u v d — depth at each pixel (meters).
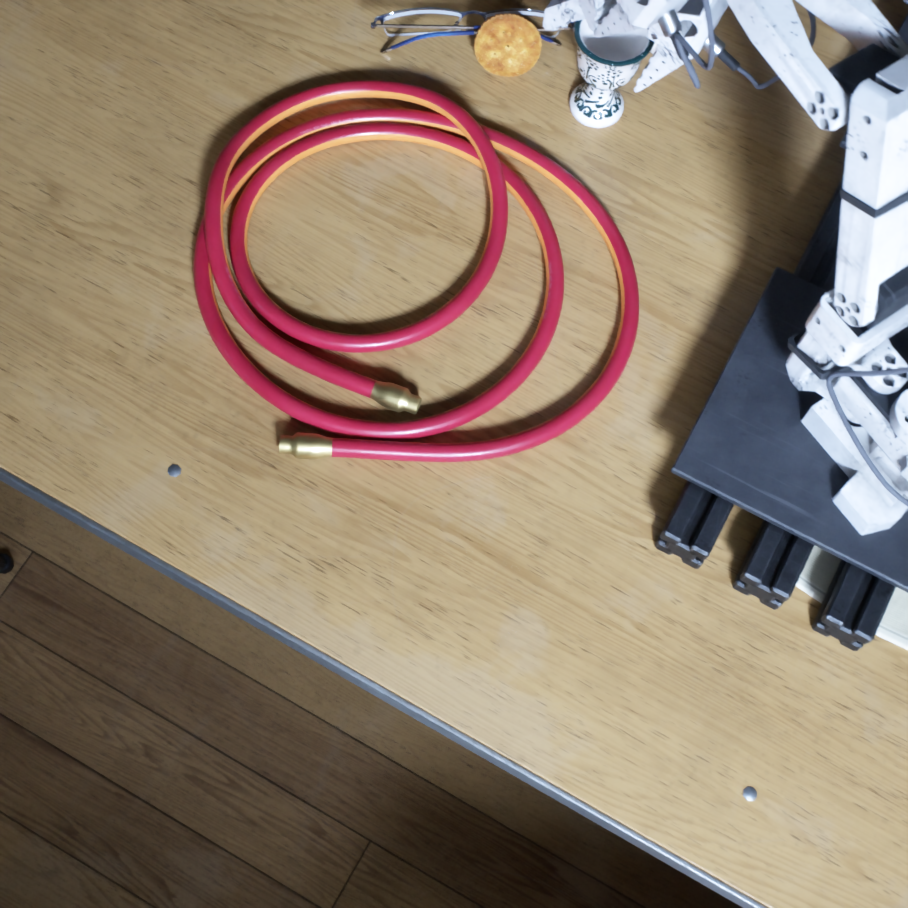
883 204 0.640
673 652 0.799
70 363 0.852
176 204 0.898
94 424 0.837
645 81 0.877
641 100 0.945
